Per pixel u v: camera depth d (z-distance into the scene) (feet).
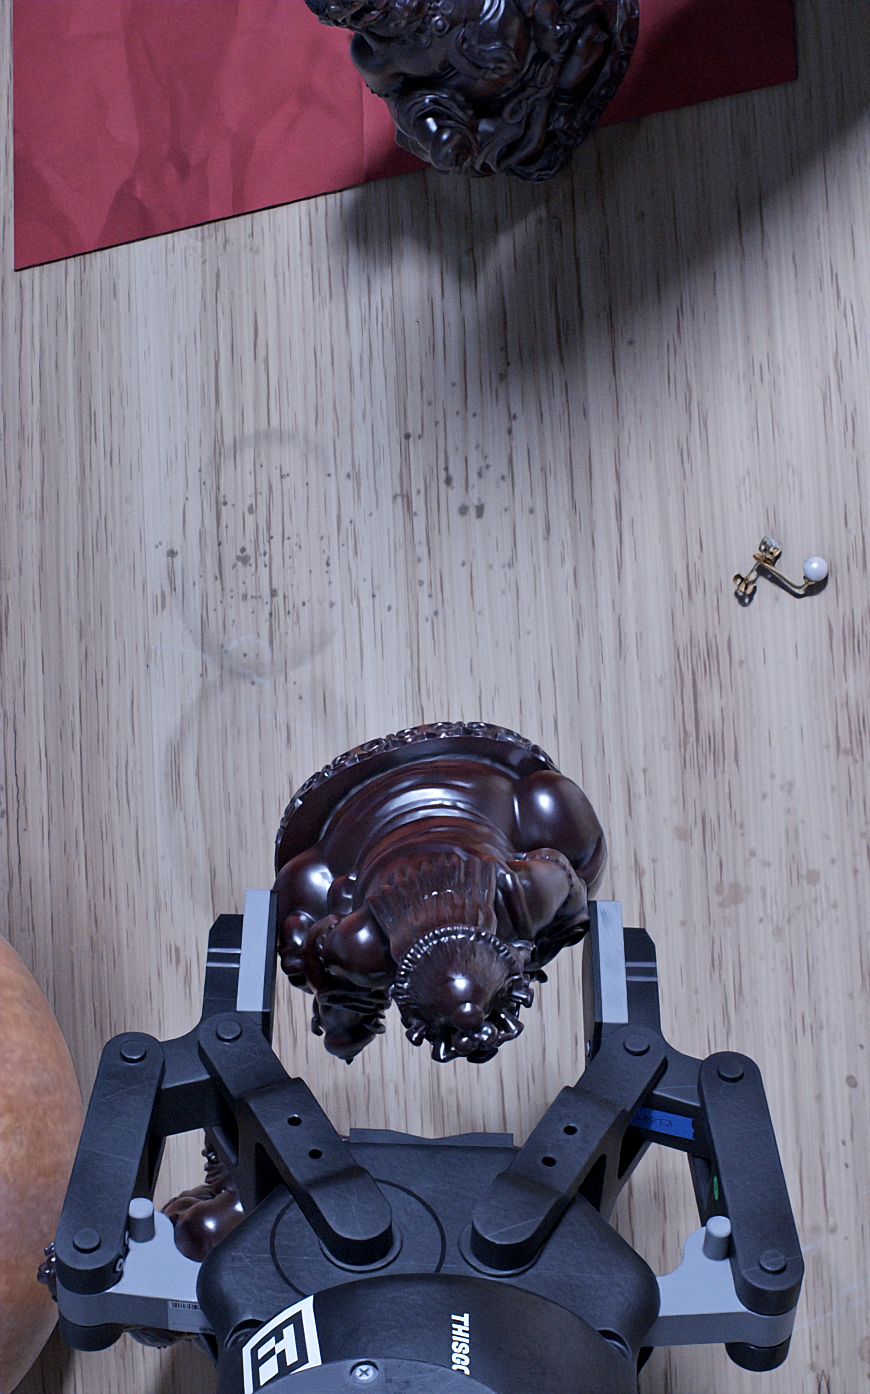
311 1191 1.801
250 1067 1.909
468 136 2.491
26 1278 2.652
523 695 2.583
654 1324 1.803
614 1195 1.933
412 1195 1.836
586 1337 1.694
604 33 2.503
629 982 2.002
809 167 2.433
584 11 2.479
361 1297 1.675
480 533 2.623
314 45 2.776
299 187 2.776
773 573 2.419
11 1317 2.653
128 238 2.910
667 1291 1.813
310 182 2.768
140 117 2.911
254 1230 1.812
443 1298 1.667
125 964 2.854
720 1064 1.918
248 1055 1.917
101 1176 1.836
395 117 2.507
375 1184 1.806
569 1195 1.828
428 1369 1.447
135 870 2.854
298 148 2.780
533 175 2.571
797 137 2.442
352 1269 1.787
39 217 2.990
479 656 2.615
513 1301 1.677
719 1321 1.807
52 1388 2.879
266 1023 1.960
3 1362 2.675
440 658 2.642
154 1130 1.937
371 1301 1.670
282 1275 1.785
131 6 2.929
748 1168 1.858
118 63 2.935
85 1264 1.783
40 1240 2.658
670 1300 1.808
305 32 2.784
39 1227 2.655
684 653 2.482
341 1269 1.791
